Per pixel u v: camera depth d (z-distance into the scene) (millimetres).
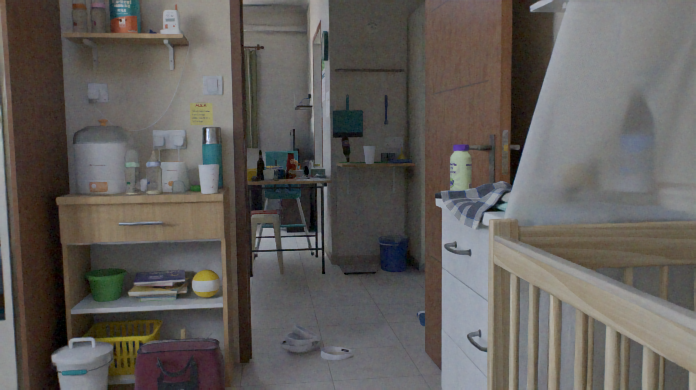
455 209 1635
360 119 5019
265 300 4068
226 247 2591
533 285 807
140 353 2338
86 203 2420
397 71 5061
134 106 2764
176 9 2639
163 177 2612
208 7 2766
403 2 5078
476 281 1584
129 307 2518
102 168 2507
